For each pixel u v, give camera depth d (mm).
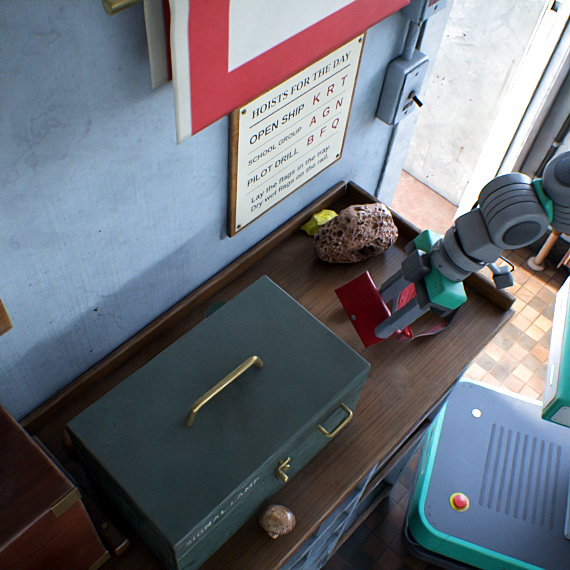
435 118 2441
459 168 2498
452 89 2316
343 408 896
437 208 2607
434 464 1746
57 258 800
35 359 895
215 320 906
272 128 957
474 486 1722
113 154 761
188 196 925
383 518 1916
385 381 1075
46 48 608
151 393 839
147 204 867
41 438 978
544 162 2268
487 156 2275
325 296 1159
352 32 826
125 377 1043
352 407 972
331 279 1180
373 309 1034
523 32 2019
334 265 1198
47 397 976
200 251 1044
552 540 1660
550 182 818
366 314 1045
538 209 822
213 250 1073
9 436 700
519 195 831
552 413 1164
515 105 2087
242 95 738
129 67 697
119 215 838
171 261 999
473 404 1853
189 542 770
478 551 1633
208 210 987
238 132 901
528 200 827
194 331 894
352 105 1120
